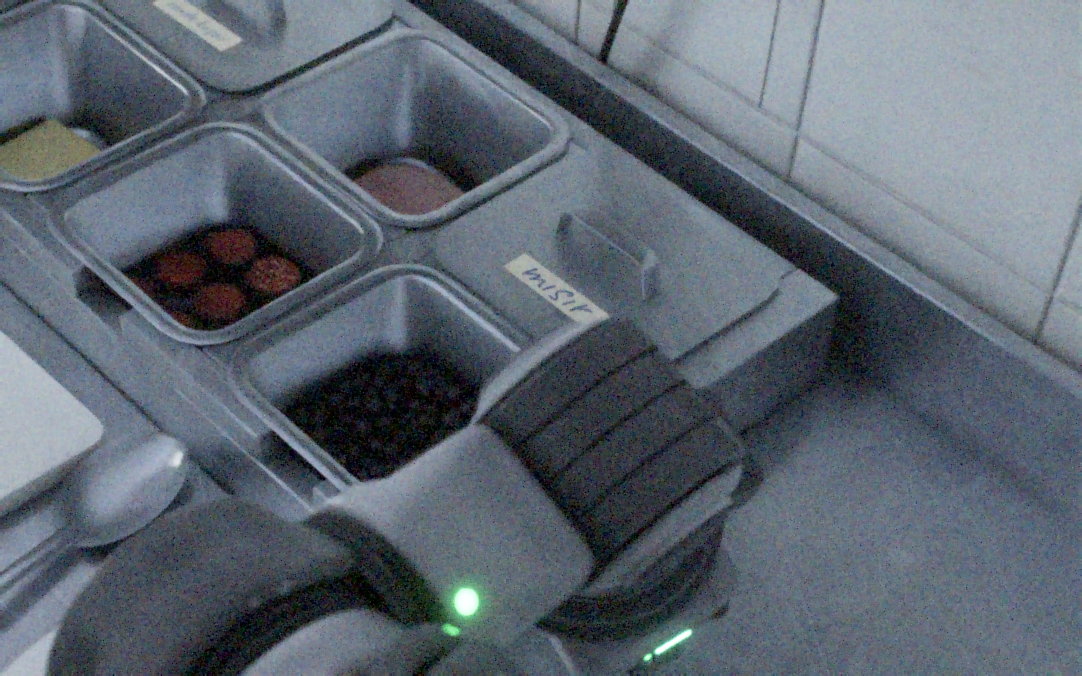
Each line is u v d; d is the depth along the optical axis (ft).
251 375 3.889
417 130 4.762
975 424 4.070
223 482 3.987
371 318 4.081
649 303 4.023
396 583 1.303
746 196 4.262
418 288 4.075
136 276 4.416
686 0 4.343
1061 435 3.902
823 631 3.782
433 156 4.782
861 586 3.859
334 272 4.065
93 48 4.685
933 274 4.176
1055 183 3.814
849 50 4.049
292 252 4.399
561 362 1.417
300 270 4.405
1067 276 3.903
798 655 3.741
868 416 4.170
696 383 3.891
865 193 4.212
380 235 4.148
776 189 4.207
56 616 3.755
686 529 1.422
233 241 4.445
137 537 1.292
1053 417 3.895
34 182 4.229
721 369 3.919
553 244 4.137
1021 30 3.700
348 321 4.036
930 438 4.132
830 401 4.197
